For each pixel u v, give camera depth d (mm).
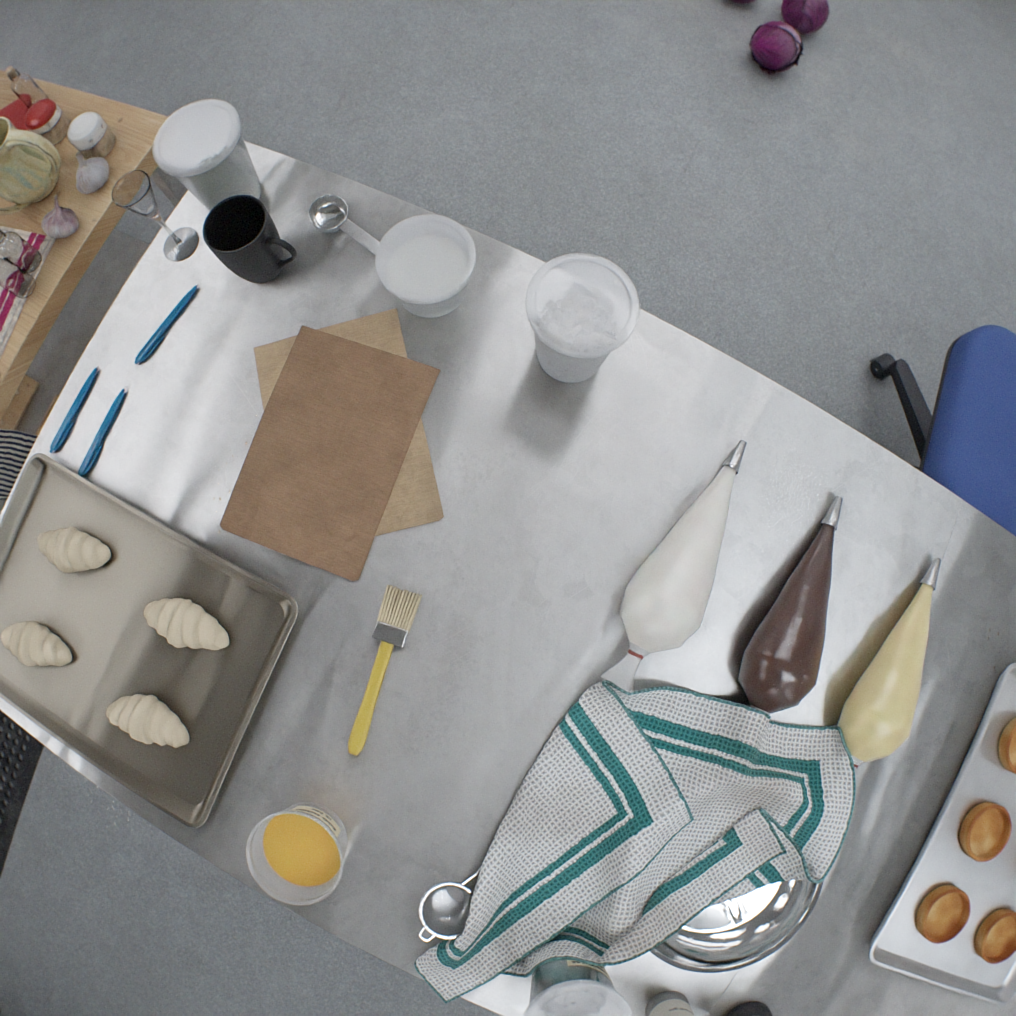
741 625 764
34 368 1502
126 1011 1535
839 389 1720
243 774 746
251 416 789
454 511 777
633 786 729
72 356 1504
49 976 1541
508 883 721
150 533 772
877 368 1688
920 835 735
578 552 773
